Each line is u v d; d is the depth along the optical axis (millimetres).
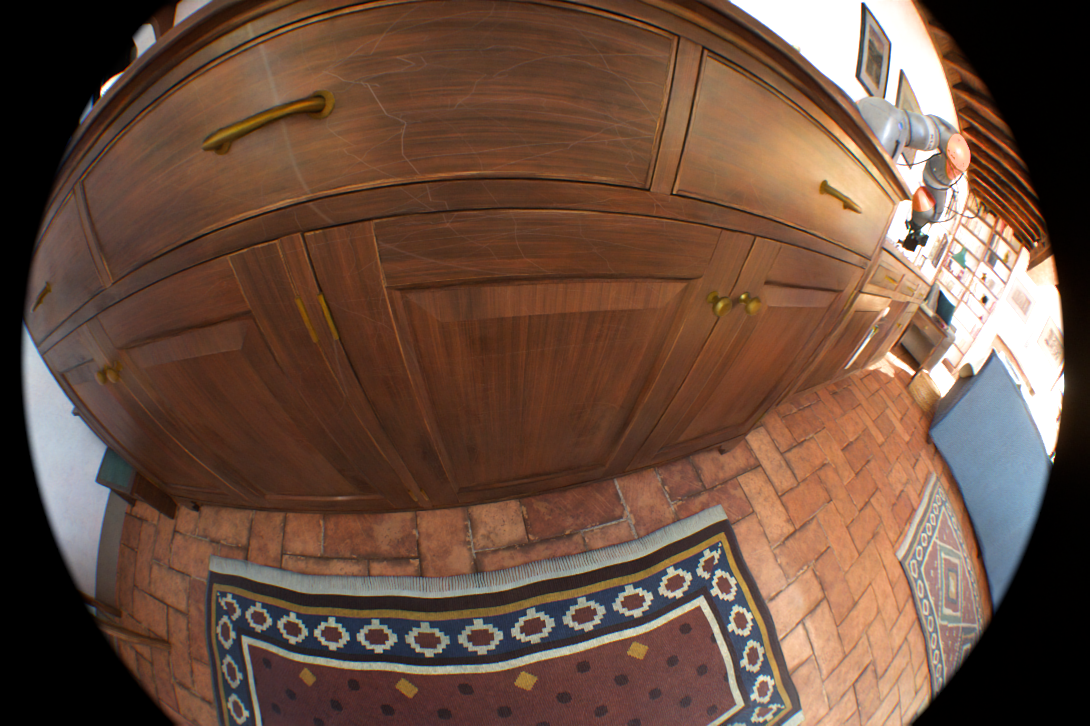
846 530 607
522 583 568
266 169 129
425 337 282
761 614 472
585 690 380
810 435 926
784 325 422
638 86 156
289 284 196
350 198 169
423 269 228
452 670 394
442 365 310
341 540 570
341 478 430
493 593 544
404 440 384
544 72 142
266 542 496
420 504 563
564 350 335
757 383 550
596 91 157
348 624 418
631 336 345
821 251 311
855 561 512
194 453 293
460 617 491
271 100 97
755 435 922
